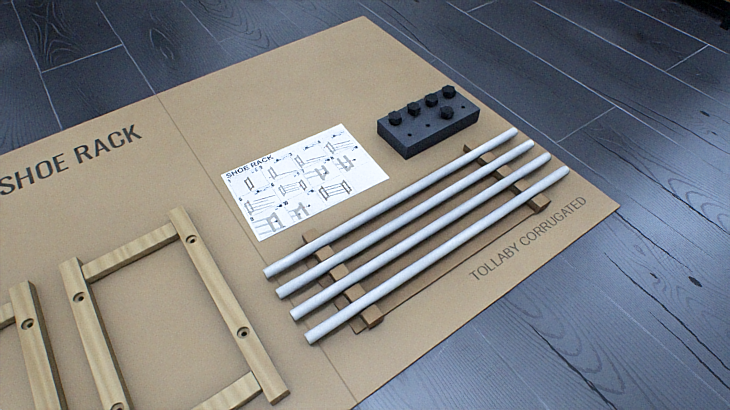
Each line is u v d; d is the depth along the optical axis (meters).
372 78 0.936
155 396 0.545
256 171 0.775
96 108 0.895
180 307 0.618
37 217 0.717
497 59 0.986
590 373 0.564
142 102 0.895
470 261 0.660
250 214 0.717
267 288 0.636
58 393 0.533
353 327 0.595
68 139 0.830
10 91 0.933
